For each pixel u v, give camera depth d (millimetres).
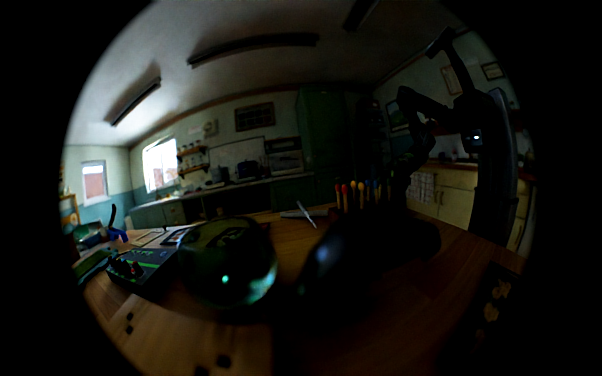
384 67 1312
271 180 1561
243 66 1231
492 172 151
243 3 294
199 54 715
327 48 1081
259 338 54
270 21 594
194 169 1890
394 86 1480
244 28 610
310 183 1650
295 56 1228
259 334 57
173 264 152
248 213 1706
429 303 61
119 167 1248
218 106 1848
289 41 901
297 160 1771
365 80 1808
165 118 1581
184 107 1607
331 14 522
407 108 345
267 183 1597
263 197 2184
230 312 99
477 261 55
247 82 1633
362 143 2264
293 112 2050
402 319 63
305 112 1490
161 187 1875
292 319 94
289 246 234
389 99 1721
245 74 1419
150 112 1138
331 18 578
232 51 852
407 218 228
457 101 190
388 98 1733
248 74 1438
